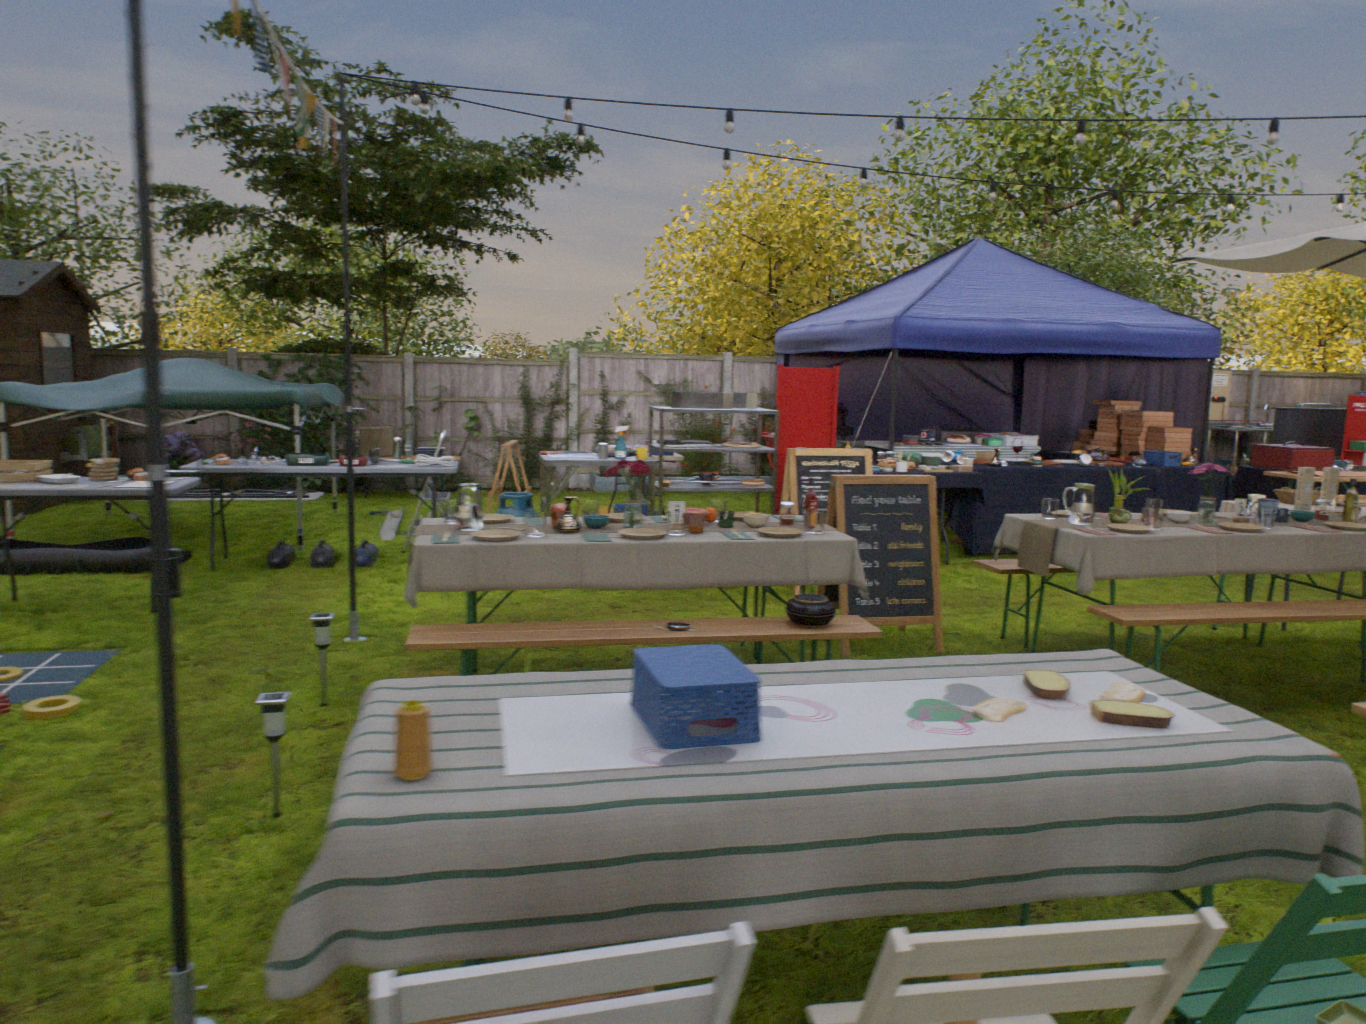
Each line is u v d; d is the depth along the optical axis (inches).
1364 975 95.15
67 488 211.46
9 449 350.96
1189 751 72.07
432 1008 42.64
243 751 144.17
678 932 62.71
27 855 113.28
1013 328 329.40
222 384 303.95
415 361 456.24
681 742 71.53
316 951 57.72
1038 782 67.09
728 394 271.19
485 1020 44.98
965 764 68.79
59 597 233.75
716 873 62.88
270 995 58.82
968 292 350.72
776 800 63.35
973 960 46.78
